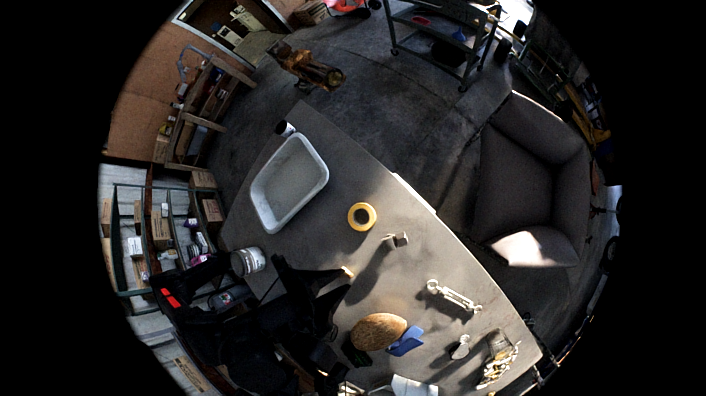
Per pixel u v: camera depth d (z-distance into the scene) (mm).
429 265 343
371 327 297
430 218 348
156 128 885
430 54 986
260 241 485
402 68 1192
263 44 1911
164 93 698
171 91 804
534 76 607
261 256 459
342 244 403
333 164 416
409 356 335
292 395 164
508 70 857
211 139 2076
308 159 435
